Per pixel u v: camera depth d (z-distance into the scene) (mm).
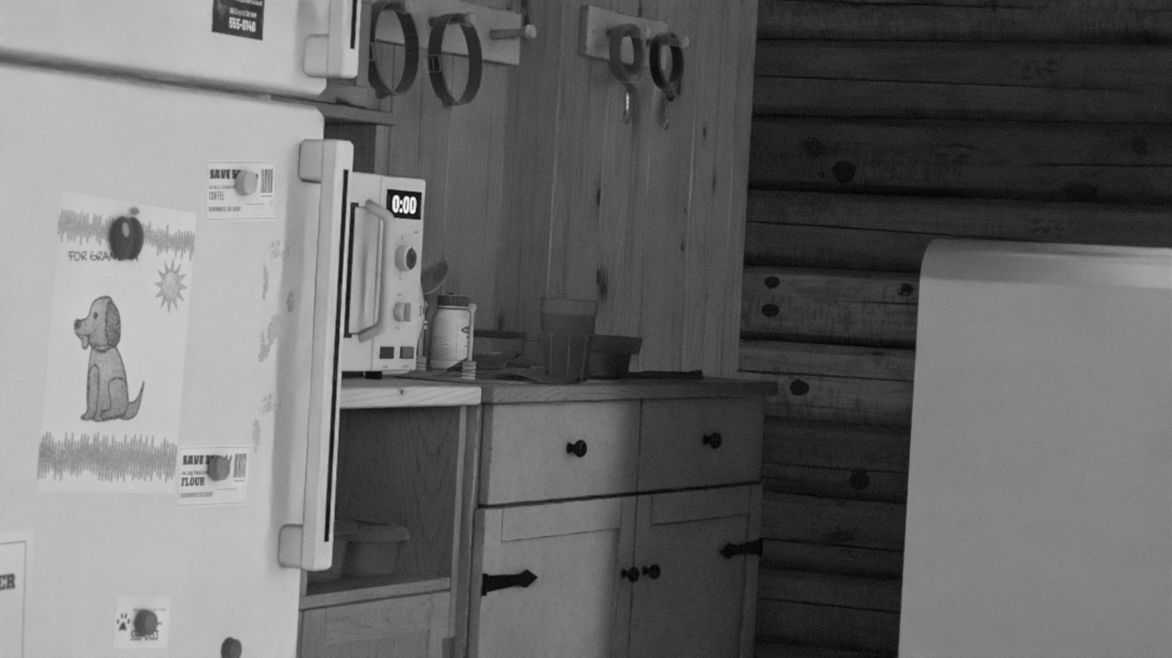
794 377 5859
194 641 2948
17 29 2648
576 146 5248
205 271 2928
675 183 5612
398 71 4699
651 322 5556
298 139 3061
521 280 5098
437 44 4673
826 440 5825
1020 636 4151
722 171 5795
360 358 3900
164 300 2868
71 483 2756
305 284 3089
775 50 5886
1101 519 4098
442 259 4654
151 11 2823
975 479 4182
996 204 5671
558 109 5182
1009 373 4160
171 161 2866
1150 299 4068
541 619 4319
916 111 5749
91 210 2758
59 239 2718
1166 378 4057
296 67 3050
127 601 2844
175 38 2860
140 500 2854
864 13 5794
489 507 4175
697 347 5741
